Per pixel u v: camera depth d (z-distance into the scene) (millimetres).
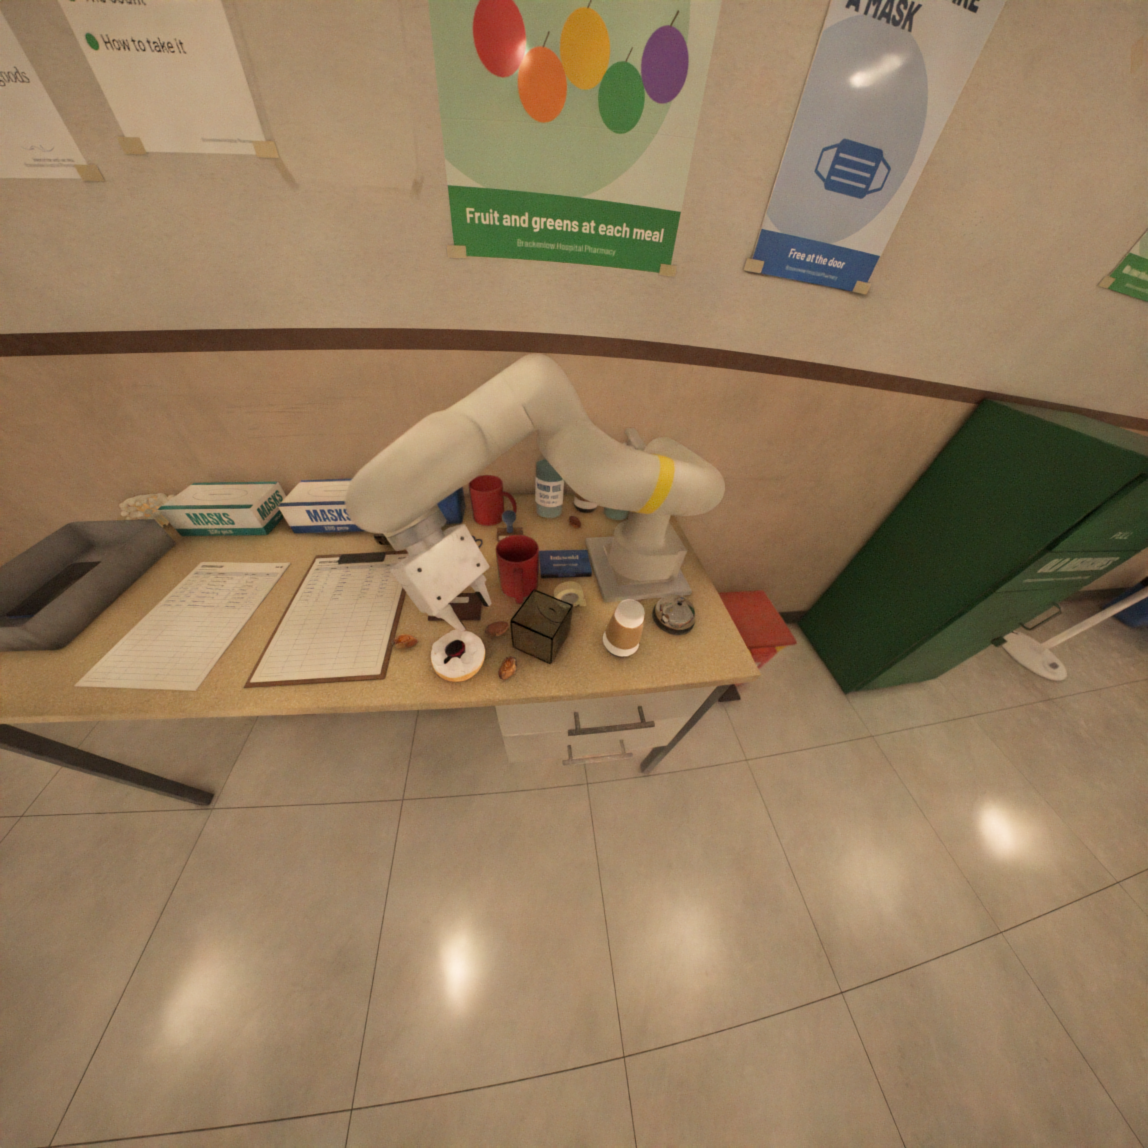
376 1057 620
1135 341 783
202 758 995
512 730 663
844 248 603
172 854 815
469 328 646
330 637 556
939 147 504
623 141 479
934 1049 665
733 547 1200
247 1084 571
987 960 777
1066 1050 659
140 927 707
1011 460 817
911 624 1099
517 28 388
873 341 738
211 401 660
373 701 489
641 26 397
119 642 507
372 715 1165
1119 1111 592
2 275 466
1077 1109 596
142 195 440
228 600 593
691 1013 705
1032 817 1039
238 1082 571
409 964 730
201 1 334
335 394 694
